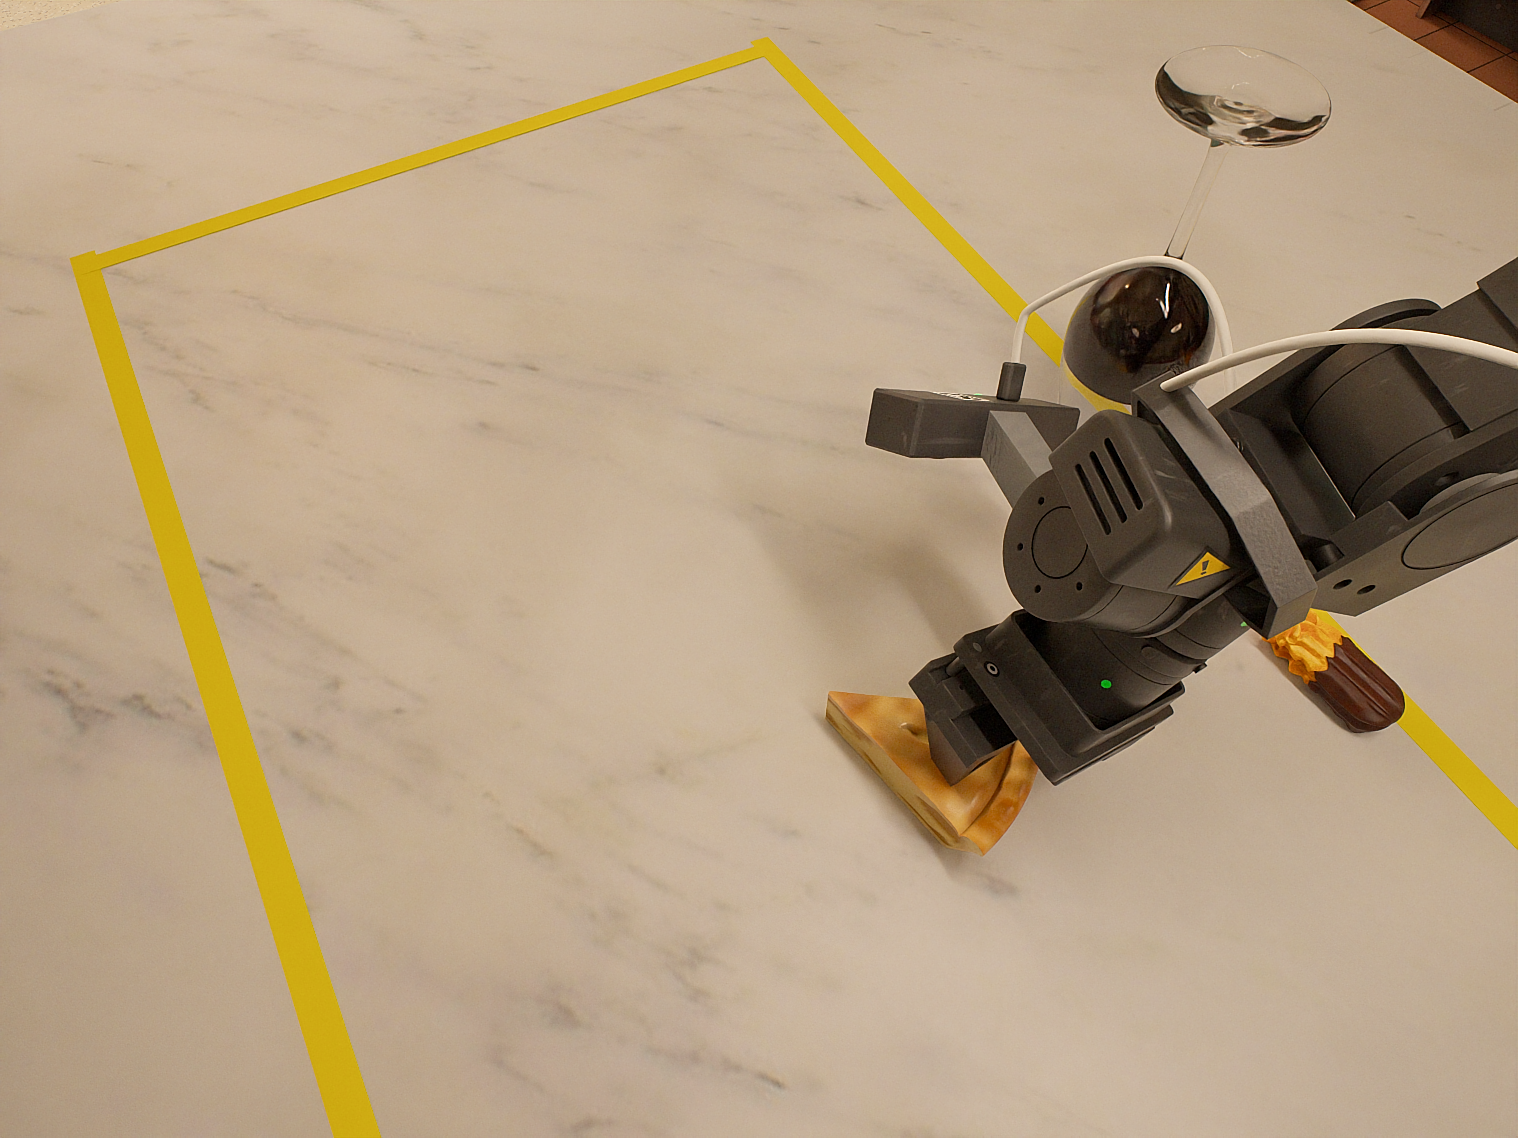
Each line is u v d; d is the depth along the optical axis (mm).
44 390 652
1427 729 522
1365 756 514
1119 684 411
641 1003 450
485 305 695
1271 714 527
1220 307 397
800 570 576
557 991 453
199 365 664
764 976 456
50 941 465
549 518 596
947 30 883
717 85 838
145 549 584
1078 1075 434
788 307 693
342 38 877
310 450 625
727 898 475
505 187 765
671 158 784
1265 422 372
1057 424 497
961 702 428
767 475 613
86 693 534
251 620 558
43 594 568
